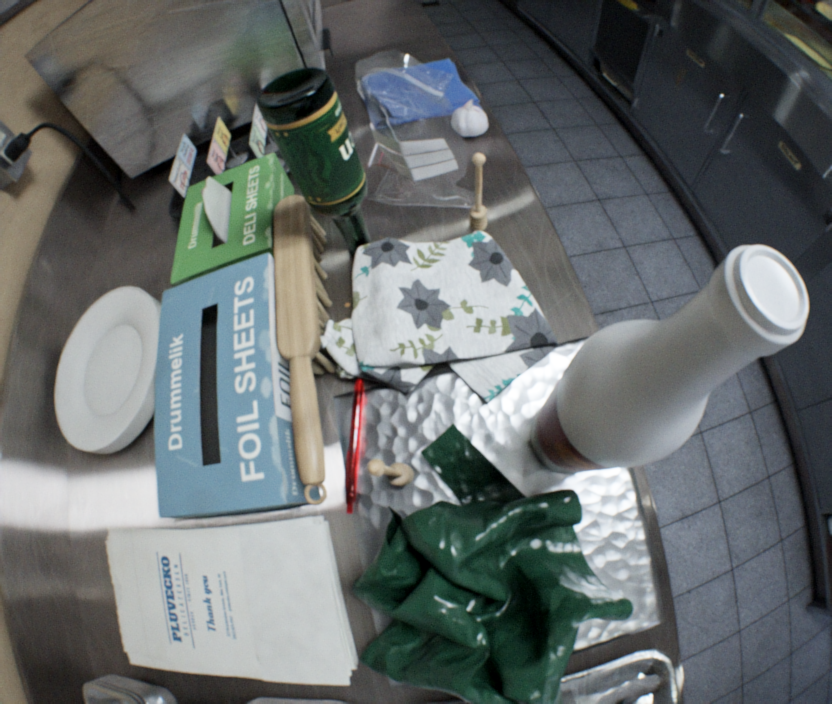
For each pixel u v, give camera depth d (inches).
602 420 6.79
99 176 21.33
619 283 53.81
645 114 54.34
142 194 22.42
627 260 54.94
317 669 10.21
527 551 12.28
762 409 44.23
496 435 14.01
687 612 37.09
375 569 10.42
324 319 15.54
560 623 8.66
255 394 12.40
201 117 19.52
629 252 55.37
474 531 9.71
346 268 17.28
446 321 14.89
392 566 10.47
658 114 50.87
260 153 18.59
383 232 17.72
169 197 21.54
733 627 34.61
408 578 10.75
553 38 72.22
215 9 13.22
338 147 10.75
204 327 15.34
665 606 10.90
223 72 17.14
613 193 59.61
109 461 15.64
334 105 9.64
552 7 65.01
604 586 10.45
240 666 10.39
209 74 16.91
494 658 9.23
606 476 12.95
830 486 31.02
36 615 10.15
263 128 19.37
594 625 11.14
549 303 15.49
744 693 29.87
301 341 13.06
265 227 15.19
